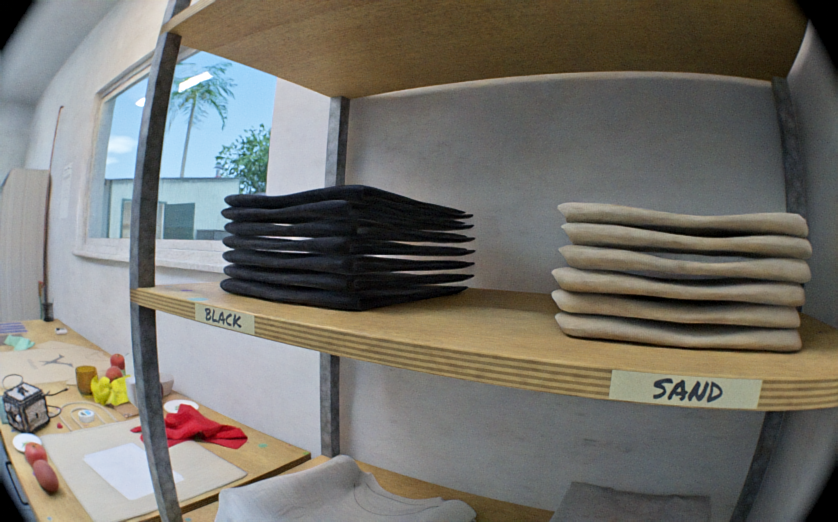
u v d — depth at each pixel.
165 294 0.483
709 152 0.581
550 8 0.469
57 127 2.166
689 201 0.603
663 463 0.617
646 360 0.262
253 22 0.522
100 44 1.806
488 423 0.772
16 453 0.566
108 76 1.650
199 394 1.204
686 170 0.602
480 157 0.773
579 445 0.691
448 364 0.304
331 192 0.438
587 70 0.649
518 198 0.742
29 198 1.979
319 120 0.951
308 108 0.967
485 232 0.772
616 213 0.309
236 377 1.107
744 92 0.537
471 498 0.752
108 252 1.606
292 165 0.990
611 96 0.656
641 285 0.297
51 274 2.096
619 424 0.659
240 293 0.511
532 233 0.731
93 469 0.664
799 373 0.193
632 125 0.642
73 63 2.129
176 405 1.111
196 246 1.316
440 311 0.469
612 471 0.660
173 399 1.158
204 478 0.757
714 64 0.513
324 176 0.943
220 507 0.549
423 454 0.838
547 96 0.710
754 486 0.488
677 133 0.606
